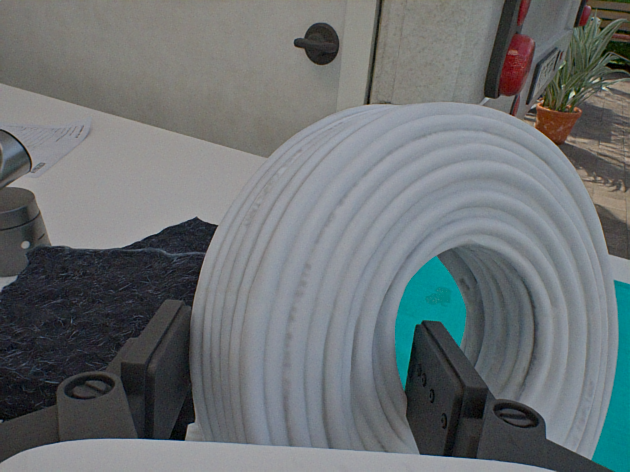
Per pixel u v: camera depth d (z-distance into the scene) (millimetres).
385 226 136
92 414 89
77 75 1055
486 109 165
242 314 125
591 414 184
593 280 183
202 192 629
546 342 176
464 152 152
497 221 162
